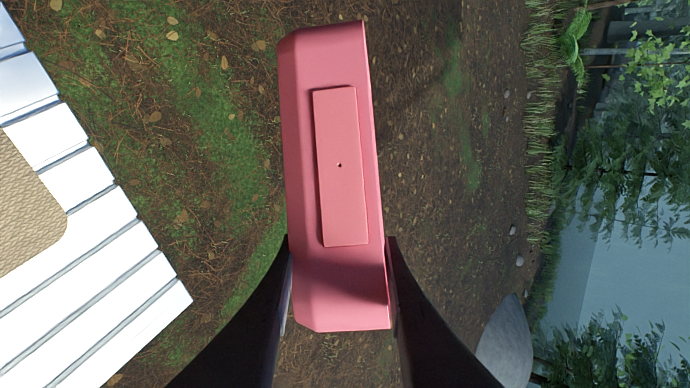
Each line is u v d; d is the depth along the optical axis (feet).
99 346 1.563
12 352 1.329
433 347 0.393
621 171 18.414
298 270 0.524
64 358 1.459
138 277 1.635
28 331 1.357
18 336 1.336
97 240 1.488
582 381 17.418
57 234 1.371
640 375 16.681
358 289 0.505
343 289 0.507
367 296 0.503
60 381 1.463
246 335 0.404
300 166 0.533
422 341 0.400
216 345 0.393
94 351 1.547
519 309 17.403
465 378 0.363
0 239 1.249
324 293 0.510
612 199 17.277
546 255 21.872
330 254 0.514
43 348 1.400
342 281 0.508
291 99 0.547
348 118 0.524
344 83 0.535
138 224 1.602
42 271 1.363
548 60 16.706
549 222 21.294
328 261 0.513
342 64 0.538
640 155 16.908
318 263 0.514
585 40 25.411
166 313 1.761
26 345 1.358
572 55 15.992
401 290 0.466
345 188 0.515
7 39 1.200
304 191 0.527
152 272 1.680
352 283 0.506
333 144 0.523
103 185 1.478
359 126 0.534
